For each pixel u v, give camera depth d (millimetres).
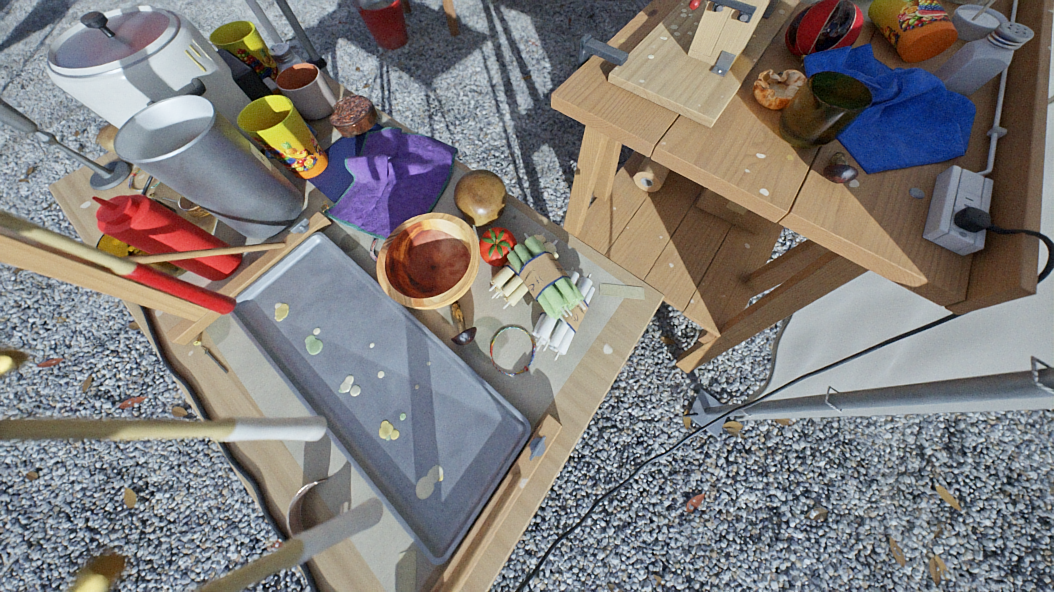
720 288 922
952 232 416
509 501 377
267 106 574
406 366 469
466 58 1935
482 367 467
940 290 410
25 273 1327
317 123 714
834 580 848
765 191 482
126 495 966
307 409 433
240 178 485
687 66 595
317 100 681
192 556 899
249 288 516
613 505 933
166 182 444
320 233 562
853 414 571
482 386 449
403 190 610
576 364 466
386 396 451
